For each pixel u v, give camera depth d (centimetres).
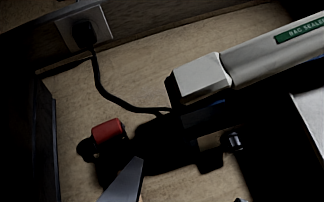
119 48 58.9
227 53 38.3
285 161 44.7
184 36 58.8
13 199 31.8
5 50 51.0
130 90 53.6
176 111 38.3
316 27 36.5
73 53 57.8
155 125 49.7
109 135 46.6
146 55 57.3
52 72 57.8
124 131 47.2
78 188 45.3
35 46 53.1
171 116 50.3
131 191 14.5
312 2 61.0
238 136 43.5
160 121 50.0
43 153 42.0
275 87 43.8
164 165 46.2
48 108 48.3
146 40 59.2
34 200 35.1
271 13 60.0
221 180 44.2
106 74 56.0
